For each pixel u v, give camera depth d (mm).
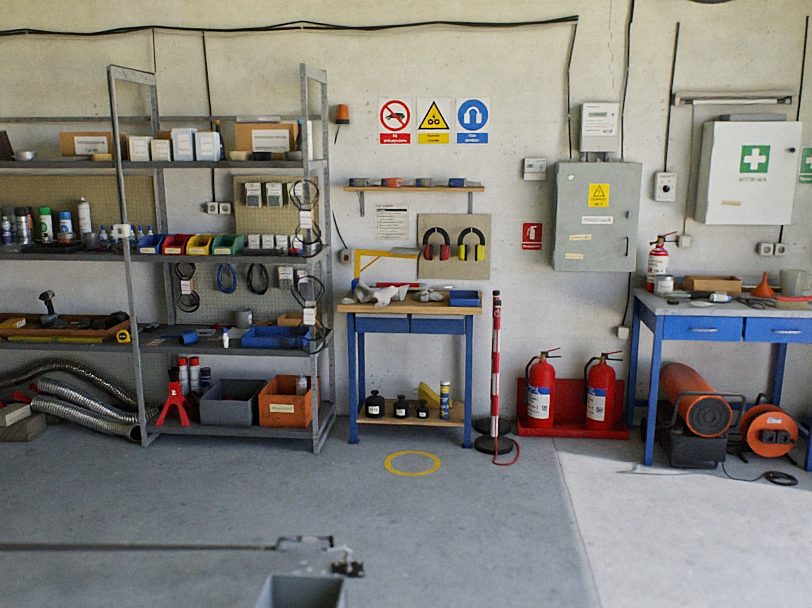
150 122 4289
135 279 4531
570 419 4439
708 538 3159
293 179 4200
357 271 4207
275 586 2587
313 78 3741
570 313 4302
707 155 3890
